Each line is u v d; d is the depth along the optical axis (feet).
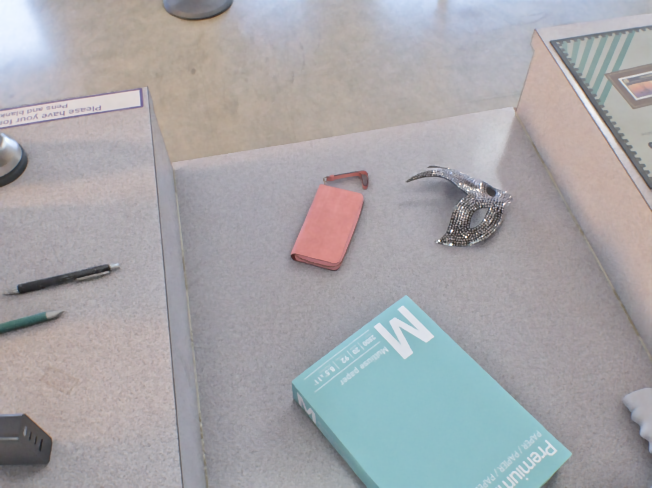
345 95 8.625
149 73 8.878
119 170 3.082
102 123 3.264
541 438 2.721
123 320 2.616
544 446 2.701
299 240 3.486
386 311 3.073
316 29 9.429
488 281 3.407
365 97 8.601
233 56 9.084
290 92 8.660
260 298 3.350
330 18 9.577
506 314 3.293
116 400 2.421
